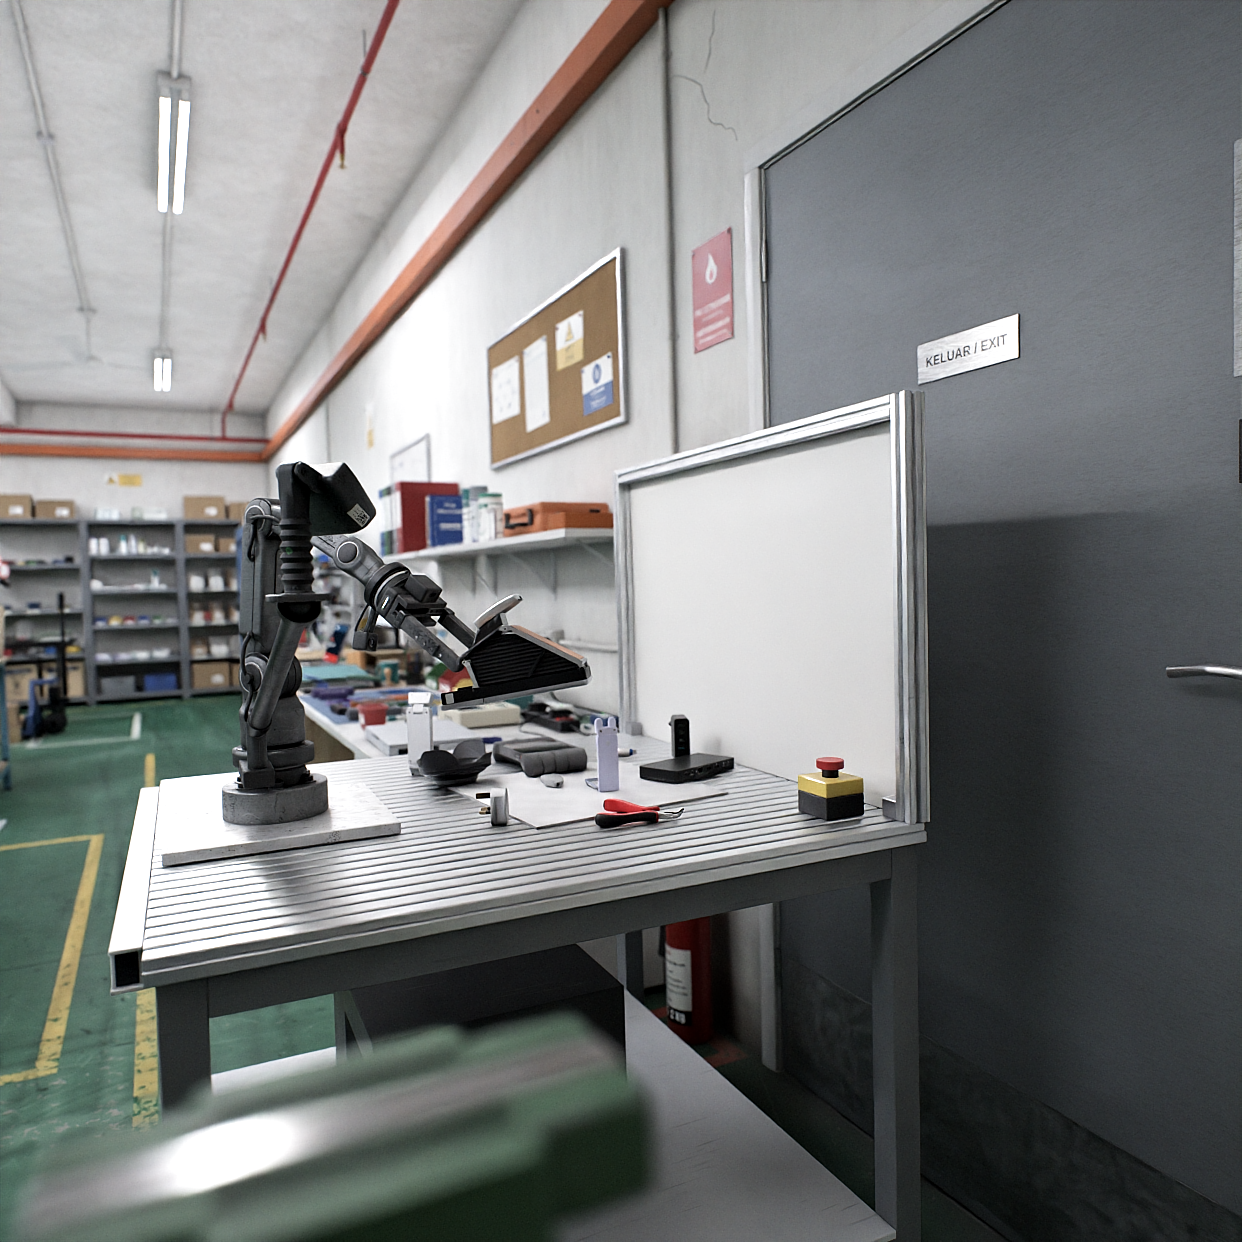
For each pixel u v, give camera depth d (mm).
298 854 1223
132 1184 209
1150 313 1299
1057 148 1419
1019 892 1542
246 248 5544
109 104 3870
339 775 1727
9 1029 2486
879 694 1371
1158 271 1287
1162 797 1314
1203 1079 1279
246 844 1219
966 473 1604
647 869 1118
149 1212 200
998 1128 1602
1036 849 1508
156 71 3635
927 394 1676
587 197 2890
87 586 9626
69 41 3422
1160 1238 1344
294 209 4994
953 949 1678
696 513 1832
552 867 1135
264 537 1323
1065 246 1414
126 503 10162
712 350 2296
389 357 5283
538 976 1485
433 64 3639
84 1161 218
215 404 10151
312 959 956
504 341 3567
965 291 1588
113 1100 2124
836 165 1865
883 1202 1327
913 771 1281
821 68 1890
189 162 4413
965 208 1581
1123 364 1338
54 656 9513
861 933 1899
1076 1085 1460
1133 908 1361
